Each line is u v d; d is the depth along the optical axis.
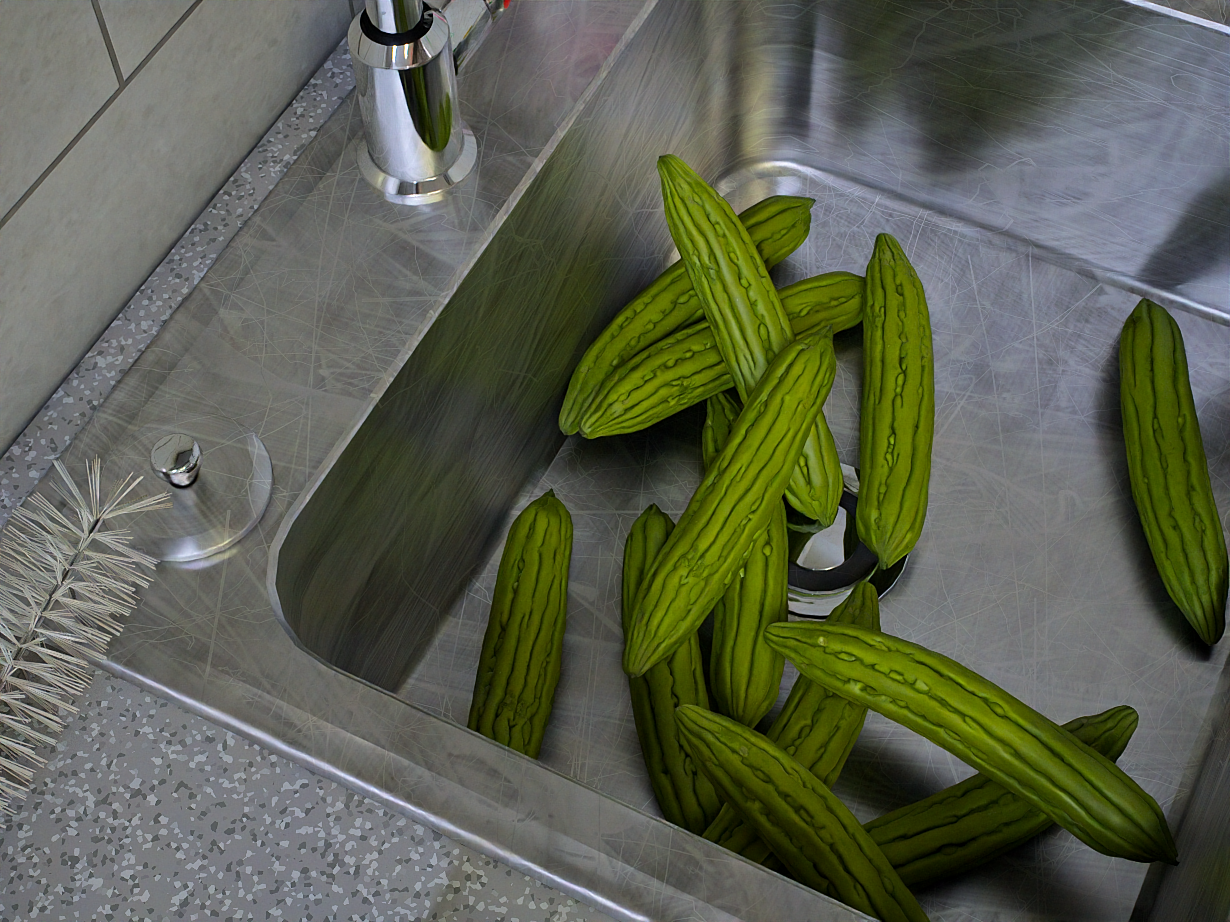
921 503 0.910
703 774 0.829
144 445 0.751
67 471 0.752
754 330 0.914
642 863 0.659
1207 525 0.893
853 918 0.647
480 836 0.665
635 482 0.951
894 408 0.933
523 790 0.675
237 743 0.690
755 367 0.916
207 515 0.732
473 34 0.806
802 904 0.650
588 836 0.665
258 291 0.802
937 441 0.961
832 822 0.772
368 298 0.799
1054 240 1.017
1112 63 0.918
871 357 0.957
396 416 0.794
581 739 0.874
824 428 0.922
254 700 0.695
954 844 0.811
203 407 0.770
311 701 0.696
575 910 0.653
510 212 0.828
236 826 0.672
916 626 0.903
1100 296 1.010
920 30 0.957
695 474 0.953
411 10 0.758
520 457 0.935
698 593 0.848
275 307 0.797
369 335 0.788
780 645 0.844
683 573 0.848
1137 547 0.925
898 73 0.984
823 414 0.925
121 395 0.772
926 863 0.808
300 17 0.852
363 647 0.842
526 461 0.944
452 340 0.819
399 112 0.788
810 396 0.885
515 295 0.863
